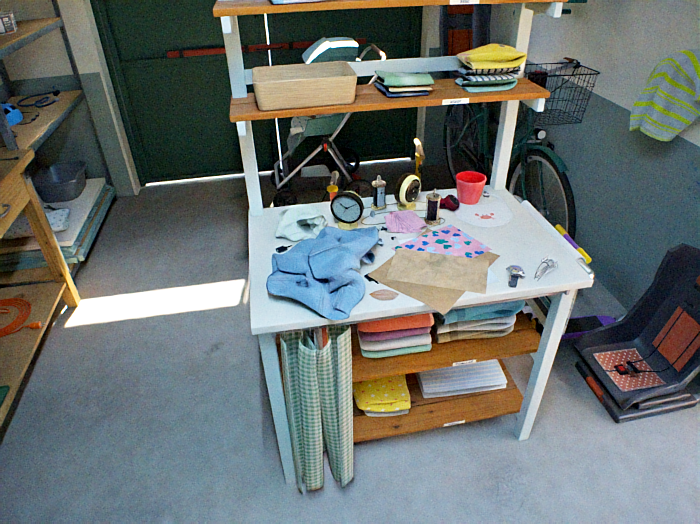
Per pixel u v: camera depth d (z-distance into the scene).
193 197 3.744
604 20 2.447
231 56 1.450
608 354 2.135
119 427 2.033
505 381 1.978
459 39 3.357
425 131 3.947
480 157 3.263
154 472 1.861
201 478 1.840
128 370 2.299
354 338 1.785
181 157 3.883
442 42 3.256
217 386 2.212
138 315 2.625
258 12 1.242
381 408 1.865
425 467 1.862
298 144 3.642
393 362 1.684
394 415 1.902
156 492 1.793
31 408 2.116
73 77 3.242
